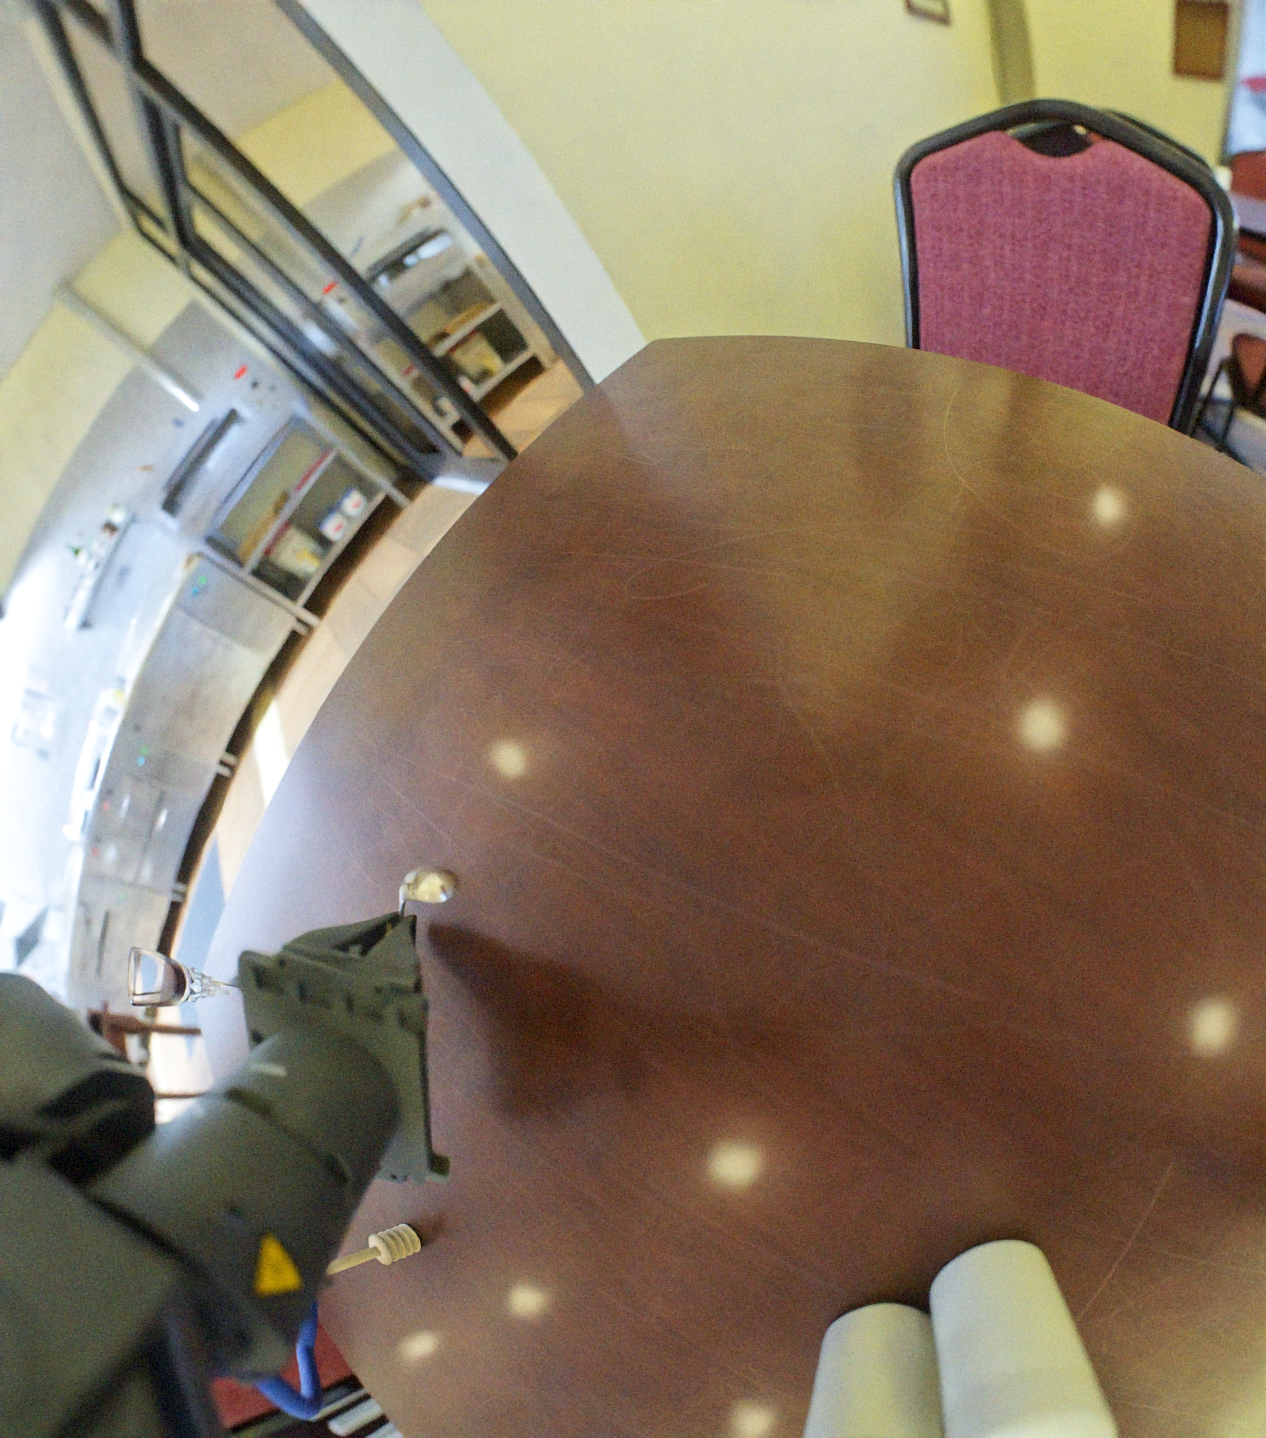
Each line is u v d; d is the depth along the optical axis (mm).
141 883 1943
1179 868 100
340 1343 128
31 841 1504
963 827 146
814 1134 126
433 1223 159
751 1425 62
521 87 196
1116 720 128
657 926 180
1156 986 91
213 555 1682
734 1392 76
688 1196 131
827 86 321
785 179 483
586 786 217
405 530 2251
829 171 504
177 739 1920
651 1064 159
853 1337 69
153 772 1846
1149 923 101
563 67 189
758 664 203
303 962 130
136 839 1852
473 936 213
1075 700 139
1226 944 80
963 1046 118
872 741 171
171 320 1049
